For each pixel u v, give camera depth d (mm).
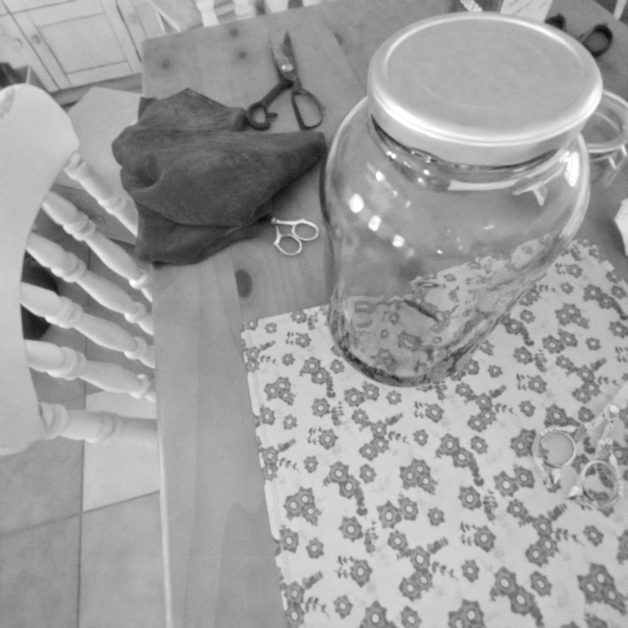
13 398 331
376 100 152
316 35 634
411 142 147
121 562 950
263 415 338
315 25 650
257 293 401
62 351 421
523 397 330
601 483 295
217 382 357
